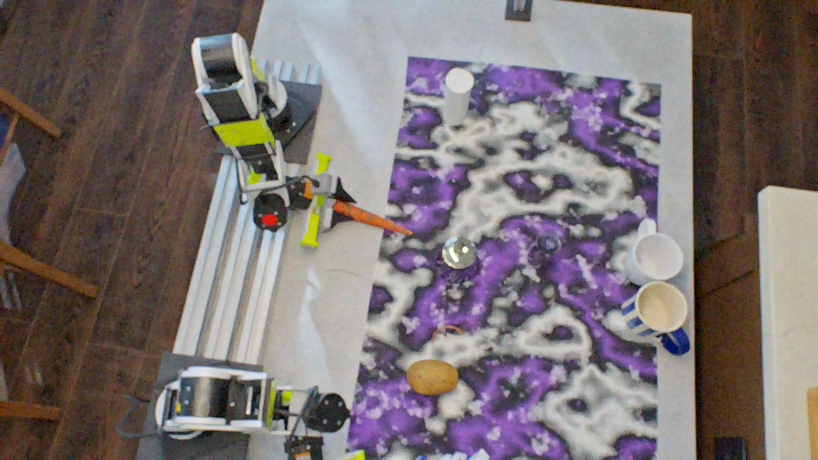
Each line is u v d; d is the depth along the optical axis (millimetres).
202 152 2132
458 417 1142
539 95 1358
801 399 976
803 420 966
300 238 1186
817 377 987
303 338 1192
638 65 1383
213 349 1146
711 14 2302
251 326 1160
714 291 1327
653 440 1128
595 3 2321
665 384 1161
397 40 1408
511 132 1330
